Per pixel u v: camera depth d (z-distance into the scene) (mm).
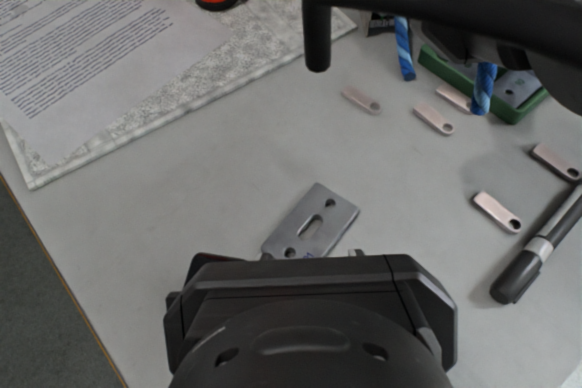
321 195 358
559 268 330
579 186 351
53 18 480
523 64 165
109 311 325
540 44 56
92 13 481
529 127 394
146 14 478
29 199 374
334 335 107
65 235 356
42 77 436
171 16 475
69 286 336
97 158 393
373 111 403
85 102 418
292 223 346
